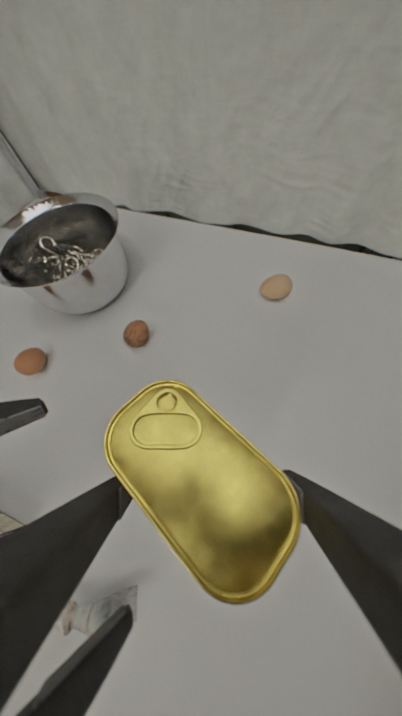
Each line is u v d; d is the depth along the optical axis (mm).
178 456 111
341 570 69
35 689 235
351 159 342
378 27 243
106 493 95
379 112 289
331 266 435
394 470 284
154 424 119
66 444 345
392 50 249
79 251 506
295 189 405
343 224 420
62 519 75
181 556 91
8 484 330
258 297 423
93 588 267
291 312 401
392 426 305
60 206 429
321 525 82
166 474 108
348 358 353
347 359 352
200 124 372
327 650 225
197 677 227
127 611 73
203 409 123
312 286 420
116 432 117
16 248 417
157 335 412
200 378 367
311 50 269
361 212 398
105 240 485
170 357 390
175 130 401
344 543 68
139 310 442
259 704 214
